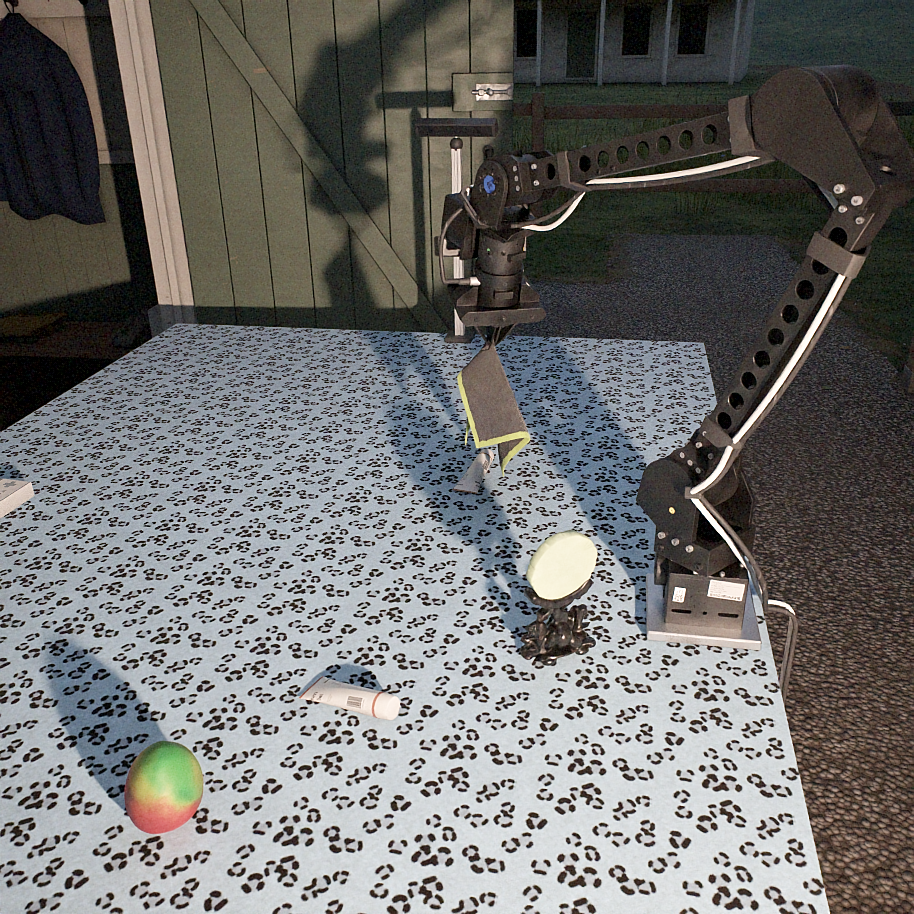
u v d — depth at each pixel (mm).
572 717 871
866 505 2893
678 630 976
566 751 830
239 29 2216
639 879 702
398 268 2468
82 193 3145
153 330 2706
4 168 3116
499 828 750
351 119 2318
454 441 1481
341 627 1013
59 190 3125
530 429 1520
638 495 987
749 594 1036
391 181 2387
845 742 1926
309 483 1349
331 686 902
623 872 708
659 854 723
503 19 2228
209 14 2187
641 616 1022
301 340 2005
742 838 736
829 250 756
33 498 1321
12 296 3444
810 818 1741
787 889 691
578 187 983
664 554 981
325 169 2350
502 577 1102
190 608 1054
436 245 1202
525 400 1643
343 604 1055
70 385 3576
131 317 3157
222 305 2519
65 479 1378
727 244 6581
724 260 6111
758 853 722
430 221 2438
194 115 2304
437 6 2211
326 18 2216
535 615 1027
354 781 801
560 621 947
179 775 716
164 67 2253
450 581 1096
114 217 3247
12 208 3269
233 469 1399
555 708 884
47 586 1103
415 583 1093
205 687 923
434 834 746
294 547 1177
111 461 1435
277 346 1969
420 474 1370
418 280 2504
